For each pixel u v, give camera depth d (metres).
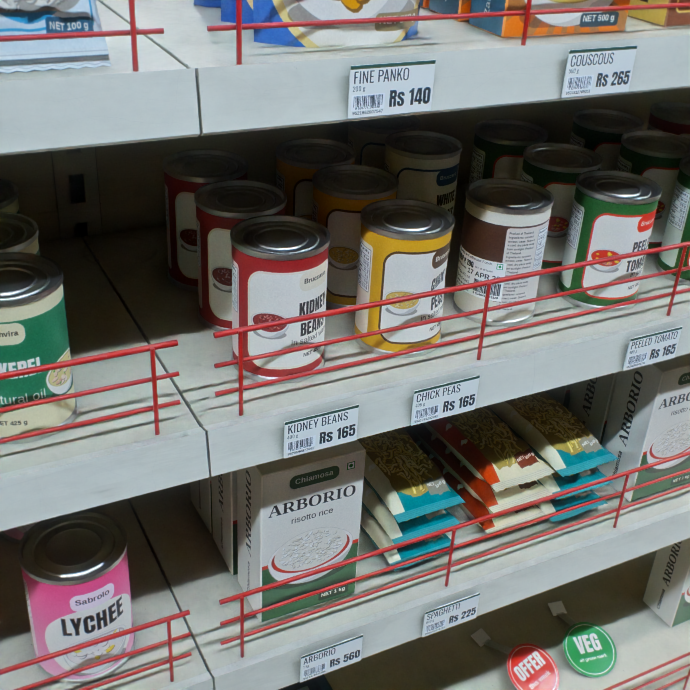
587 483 0.926
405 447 0.934
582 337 0.809
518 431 0.989
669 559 1.308
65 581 0.716
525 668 1.232
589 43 0.650
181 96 0.533
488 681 1.234
